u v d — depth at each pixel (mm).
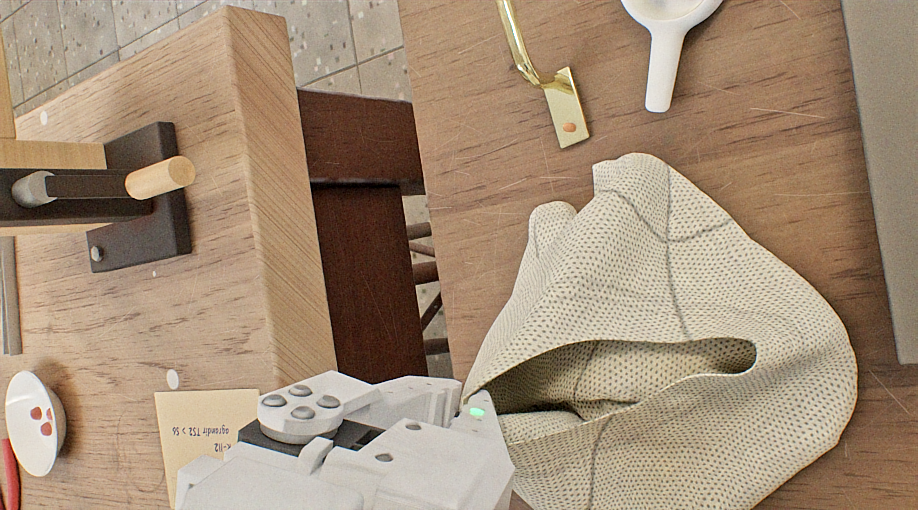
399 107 572
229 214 431
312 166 496
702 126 328
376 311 546
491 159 394
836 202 298
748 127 316
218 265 441
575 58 361
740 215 321
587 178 362
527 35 376
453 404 264
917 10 261
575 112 359
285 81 448
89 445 549
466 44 398
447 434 203
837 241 299
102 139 507
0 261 595
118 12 2161
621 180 304
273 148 435
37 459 577
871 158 272
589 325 285
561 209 350
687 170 333
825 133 299
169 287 473
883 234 272
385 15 1567
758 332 272
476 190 401
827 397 298
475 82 397
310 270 444
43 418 580
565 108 362
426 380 265
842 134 295
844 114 294
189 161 405
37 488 604
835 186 298
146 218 461
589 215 299
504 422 278
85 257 532
